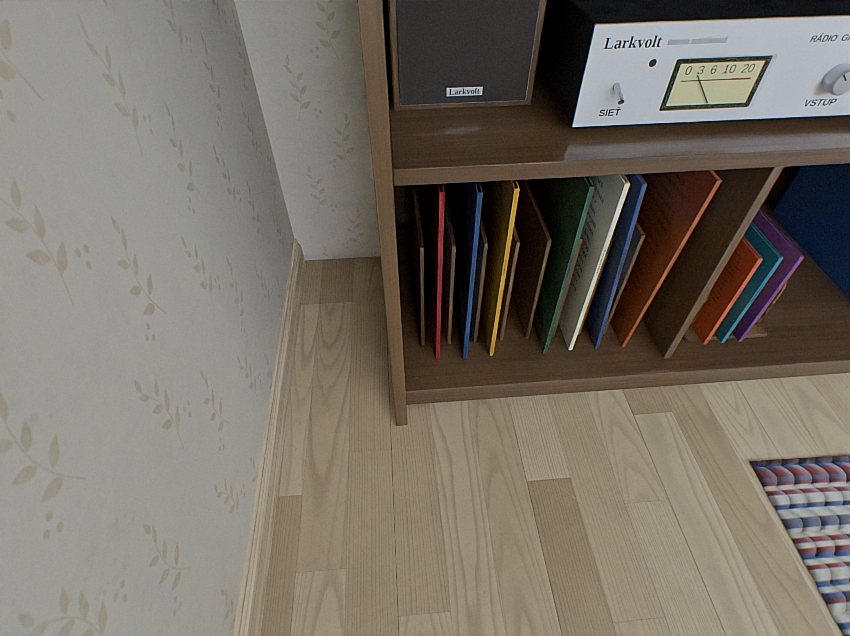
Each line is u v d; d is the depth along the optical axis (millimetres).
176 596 444
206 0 618
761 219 743
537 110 564
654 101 501
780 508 729
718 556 689
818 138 517
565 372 782
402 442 810
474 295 781
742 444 804
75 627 311
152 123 455
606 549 696
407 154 500
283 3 744
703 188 608
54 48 326
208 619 509
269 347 811
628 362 794
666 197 685
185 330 498
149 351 424
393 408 854
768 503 738
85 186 350
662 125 538
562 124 541
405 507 738
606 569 678
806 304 879
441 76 535
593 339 815
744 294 747
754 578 670
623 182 583
